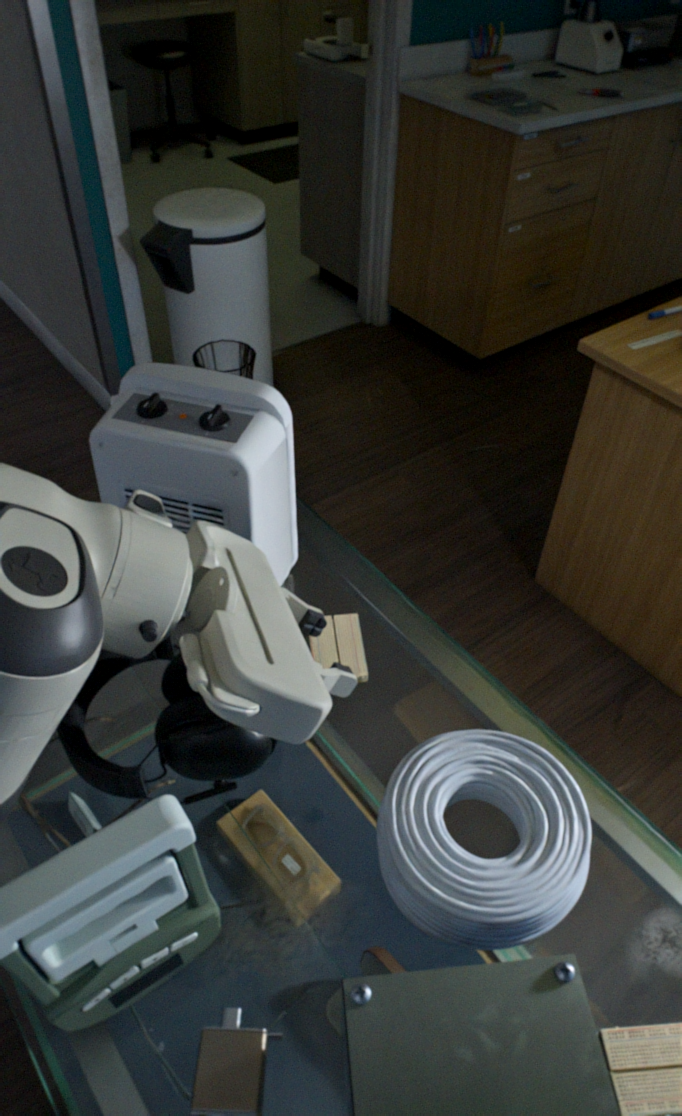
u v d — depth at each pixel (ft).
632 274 10.527
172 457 2.211
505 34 9.129
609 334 5.608
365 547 7.482
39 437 8.600
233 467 2.171
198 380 2.319
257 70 15.374
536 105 8.041
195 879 1.656
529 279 9.175
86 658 1.216
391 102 8.707
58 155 6.915
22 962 1.440
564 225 8.996
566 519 6.532
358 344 10.306
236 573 1.847
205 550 1.767
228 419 2.233
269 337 8.606
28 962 1.458
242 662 1.489
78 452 8.423
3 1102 4.180
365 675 2.483
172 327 8.275
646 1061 1.721
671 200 10.080
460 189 8.581
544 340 10.557
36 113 6.944
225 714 1.489
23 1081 4.256
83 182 7.157
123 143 15.049
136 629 1.511
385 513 7.851
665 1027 1.772
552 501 8.074
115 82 15.713
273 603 1.798
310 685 1.564
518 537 7.655
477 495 8.105
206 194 7.820
